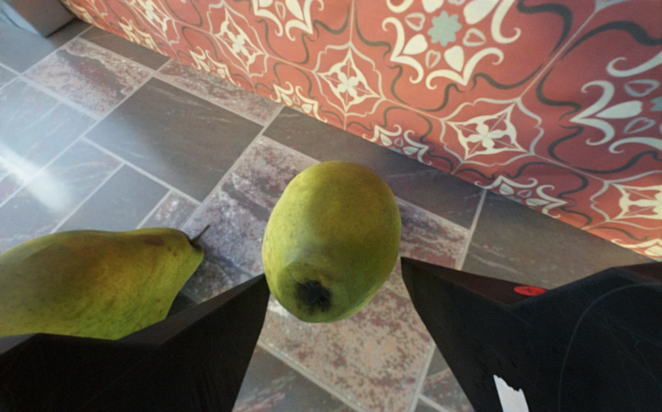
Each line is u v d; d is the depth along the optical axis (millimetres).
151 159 174
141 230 119
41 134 185
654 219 120
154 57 218
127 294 90
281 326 130
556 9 78
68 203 161
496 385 54
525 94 103
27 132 186
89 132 185
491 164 141
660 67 77
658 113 87
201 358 60
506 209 154
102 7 205
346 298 74
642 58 78
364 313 132
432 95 124
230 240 149
